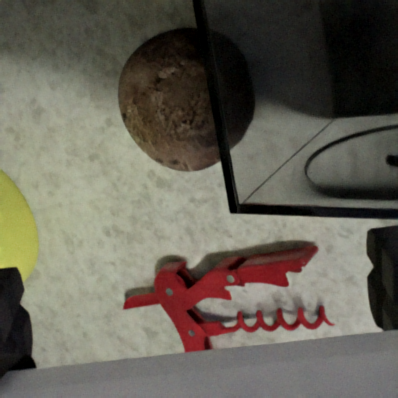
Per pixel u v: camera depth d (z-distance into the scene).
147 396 0.074
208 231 0.302
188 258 0.313
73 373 0.080
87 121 0.312
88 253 0.341
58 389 0.076
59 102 0.316
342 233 0.272
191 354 0.082
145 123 0.254
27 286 0.371
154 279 0.327
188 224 0.306
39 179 0.339
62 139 0.323
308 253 0.272
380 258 0.126
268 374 0.075
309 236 0.279
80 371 0.080
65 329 0.369
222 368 0.077
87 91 0.307
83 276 0.348
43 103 0.321
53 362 0.383
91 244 0.338
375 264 0.127
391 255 0.118
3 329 0.117
